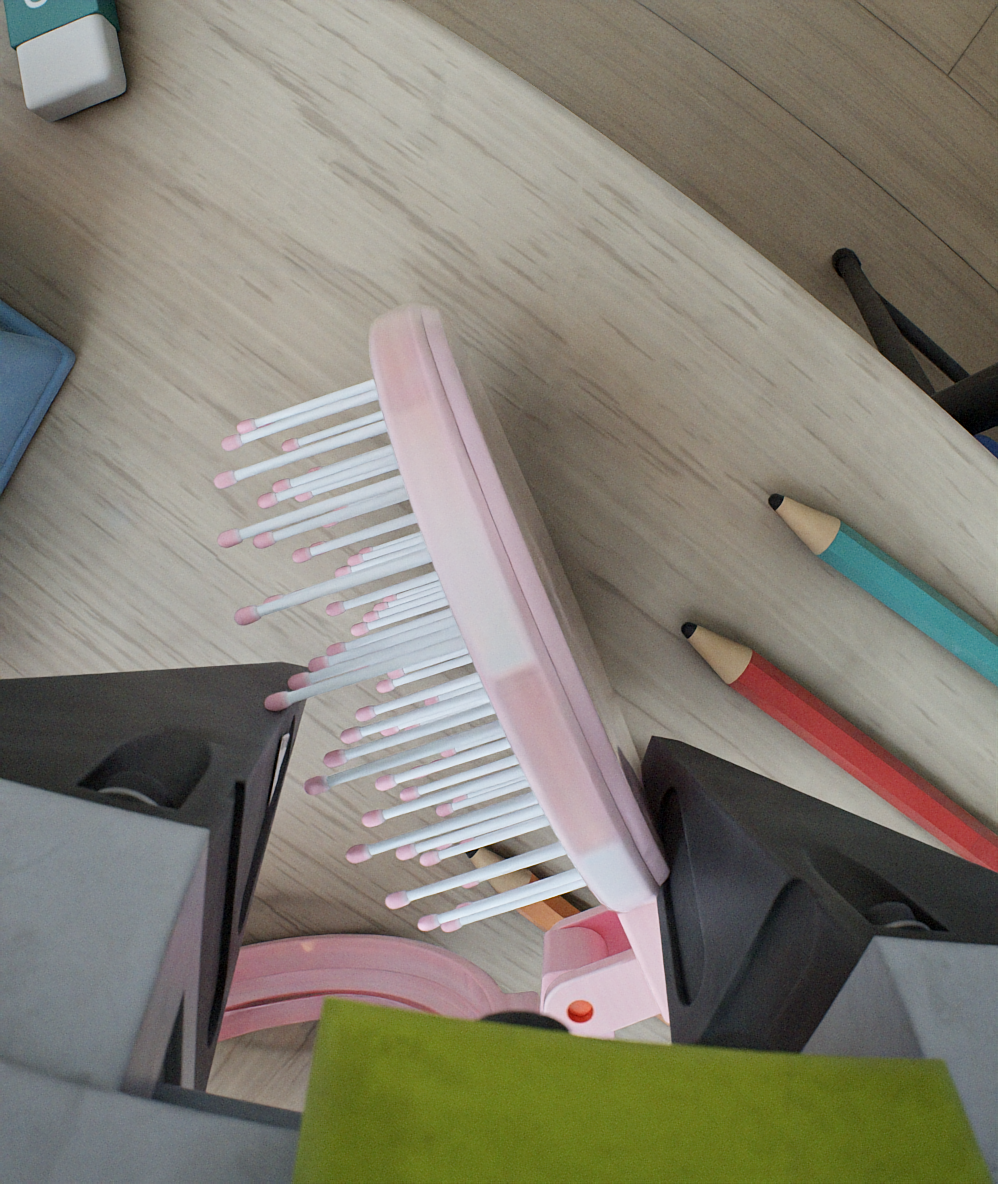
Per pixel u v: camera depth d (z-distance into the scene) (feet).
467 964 0.535
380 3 0.522
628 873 0.333
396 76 0.529
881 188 2.791
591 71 2.734
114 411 0.556
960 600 0.578
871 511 0.569
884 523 0.570
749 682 0.561
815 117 2.757
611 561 0.572
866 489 0.567
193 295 0.547
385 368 0.331
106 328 0.548
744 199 2.796
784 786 0.371
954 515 0.570
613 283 0.549
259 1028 0.544
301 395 0.556
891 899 0.262
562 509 0.567
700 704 0.585
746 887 0.285
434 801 0.363
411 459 0.306
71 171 0.533
